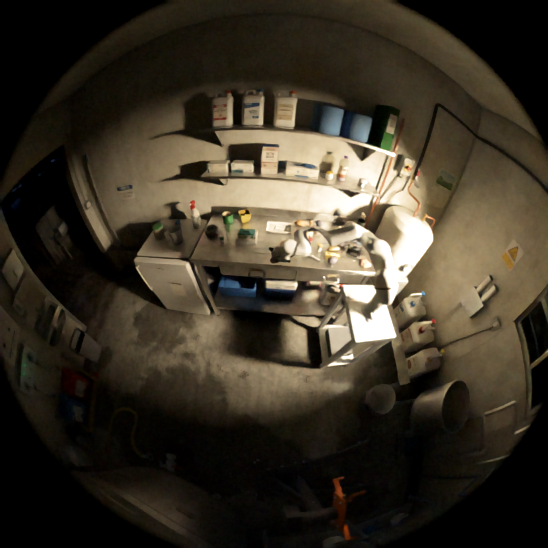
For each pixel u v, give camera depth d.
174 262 1.251
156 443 0.901
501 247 0.677
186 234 1.458
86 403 0.808
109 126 0.747
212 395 1.365
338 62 0.592
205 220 1.602
